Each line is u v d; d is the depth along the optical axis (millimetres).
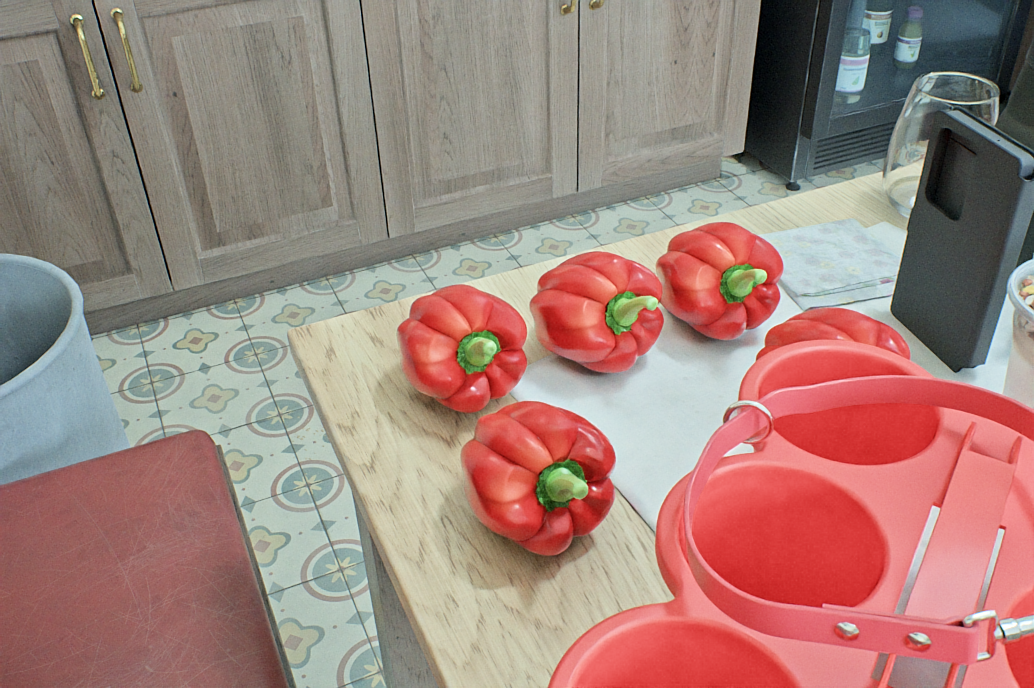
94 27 1687
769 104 2393
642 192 2451
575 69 2116
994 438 519
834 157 2410
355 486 654
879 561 469
